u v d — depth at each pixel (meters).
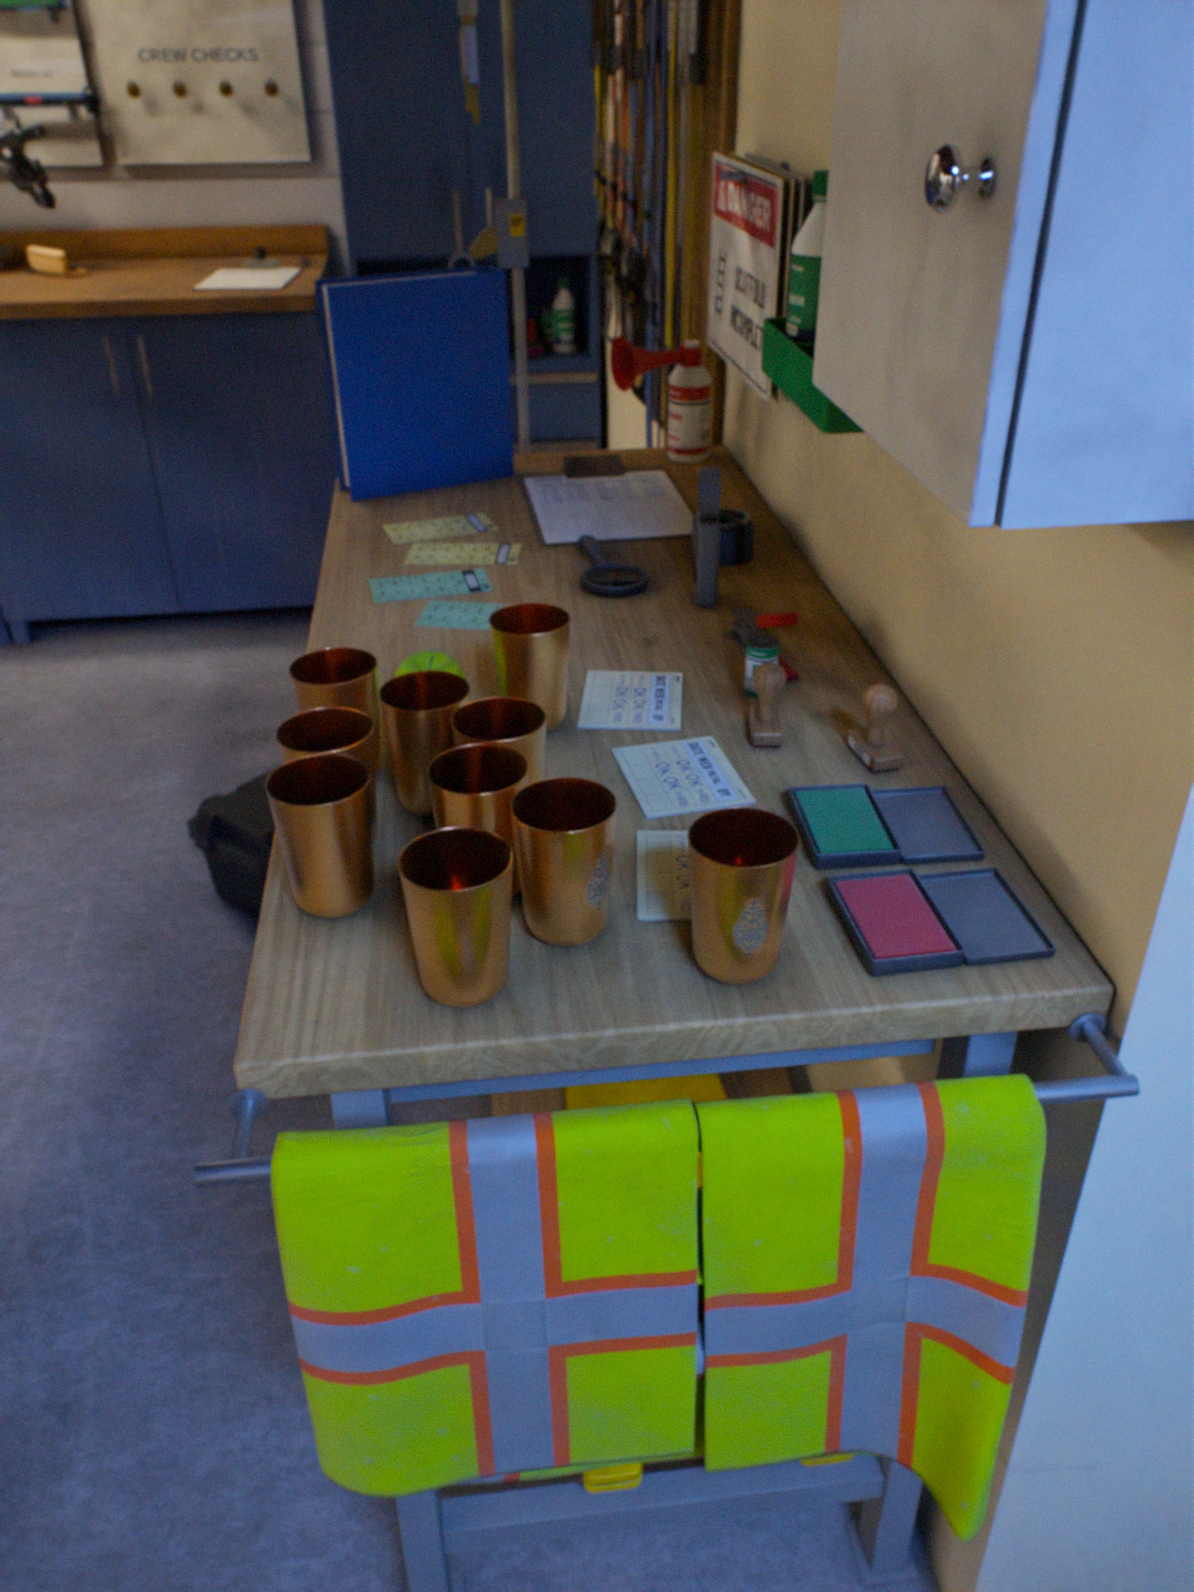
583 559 1.665
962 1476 0.948
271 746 3.100
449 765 1.002
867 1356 0.975
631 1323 0.915
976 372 0.731
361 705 1.121
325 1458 0.969
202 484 3.423
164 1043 2.202
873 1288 0.935
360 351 1.776
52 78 3.399
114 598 3.556
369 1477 0.961
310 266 3.526
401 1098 1.065
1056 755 0.998
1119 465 0.747
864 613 1.447
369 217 3.280
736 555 1.631
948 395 0.774
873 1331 0.961
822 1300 0.922
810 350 1.311
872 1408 1.003
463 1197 0.844
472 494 1.896
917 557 1.268
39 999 2.304
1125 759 0.894
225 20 3.378
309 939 0.981
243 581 3.575
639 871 1.051
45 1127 2.038
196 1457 1.569
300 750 1.064
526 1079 1.071
